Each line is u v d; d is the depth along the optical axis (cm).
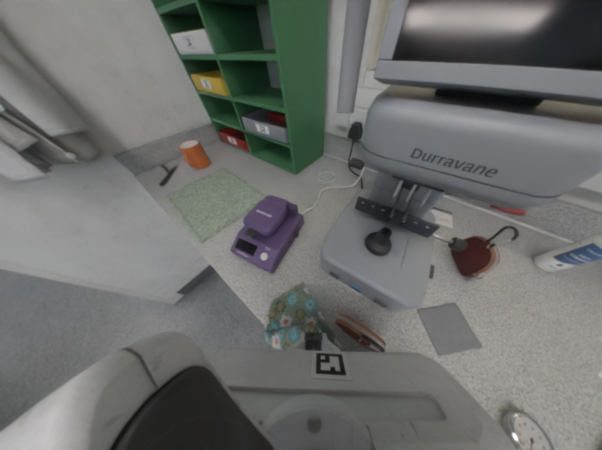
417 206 27.6
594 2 5.3
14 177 35.9
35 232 50.9
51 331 102.3
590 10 5.4
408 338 26.8
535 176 8.4
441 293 31.2
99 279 70.8
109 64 47.5
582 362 23.6
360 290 28.6
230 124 65.1
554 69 6.4
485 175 9.6
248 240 35.7
